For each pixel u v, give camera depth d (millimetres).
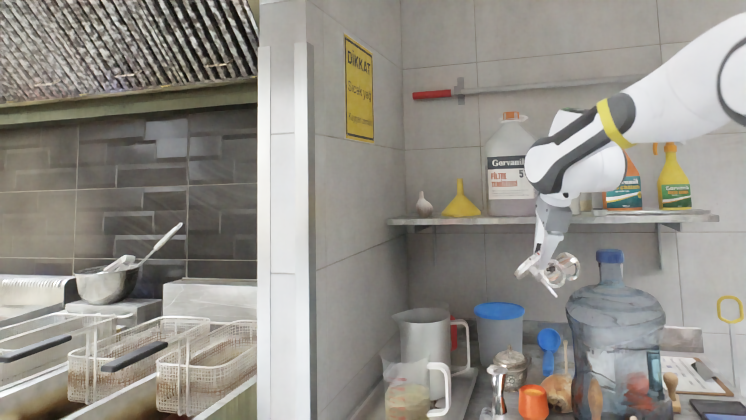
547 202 907
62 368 1243
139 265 1661
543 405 959
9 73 1796
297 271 928
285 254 940
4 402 1088
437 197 1564
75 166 1985
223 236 1769
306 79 960
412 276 1563
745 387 1294
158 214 1854
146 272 1844
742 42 424
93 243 1924
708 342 1326
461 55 1584
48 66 1737
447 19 1608
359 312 1159
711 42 518
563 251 1447
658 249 1368
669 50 1417
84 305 1583
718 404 1010
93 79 1730
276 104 975
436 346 1081
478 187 1531
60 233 1974
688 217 1084
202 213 1802
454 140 1566
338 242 1065
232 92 1681
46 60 1728
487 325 1242
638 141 625
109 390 1229
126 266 1582
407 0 1652
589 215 1169
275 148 967
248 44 1531
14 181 2067
